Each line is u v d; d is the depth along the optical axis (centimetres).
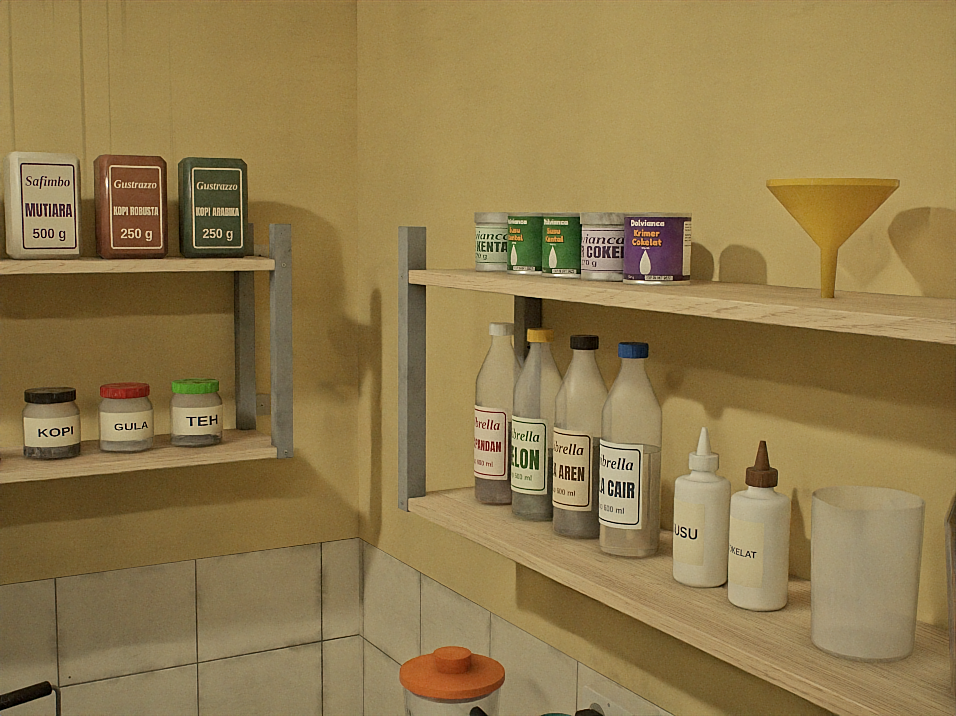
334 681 242.6
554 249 148.8
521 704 189.9
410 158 214.1
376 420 231.9
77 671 217.1
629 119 158.6
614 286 131.4
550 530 154.1
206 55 217.3
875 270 124.0
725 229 143.5
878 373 124.3
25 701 181.5
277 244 204.2
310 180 229.4
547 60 174.7
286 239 204.9
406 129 214.9
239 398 224.1
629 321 160.7
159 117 214.4
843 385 128.6
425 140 208.8
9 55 201.3
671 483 154.6
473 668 166.5
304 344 232.2
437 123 204.7
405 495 171.3
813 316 101.8
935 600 119.5
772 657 110.0
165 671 225.2
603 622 169.3
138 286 215.6
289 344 207.1
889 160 121.8
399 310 170.1
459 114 197.9
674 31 149.8
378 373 230.1
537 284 138.9
